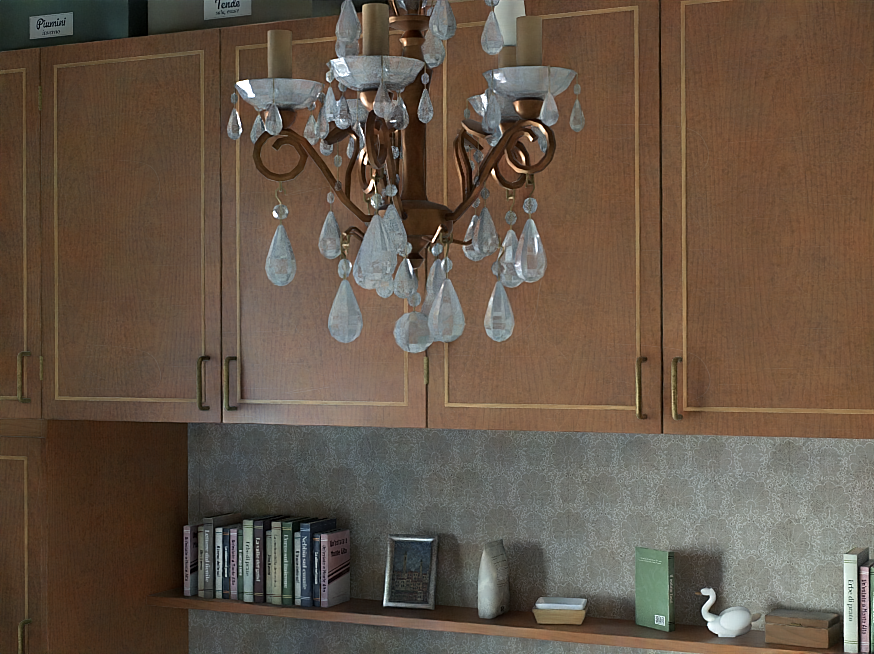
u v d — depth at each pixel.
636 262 2.987
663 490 3.588
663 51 2.967
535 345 3.081
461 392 3.152
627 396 2.997
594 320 3.027
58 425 3.681
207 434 4.141
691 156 2.942
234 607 3.865
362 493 3.935
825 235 2.831
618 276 3.005
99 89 3.554
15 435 3.687
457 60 3.157
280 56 1.565
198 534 3.957
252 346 3.371
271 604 3.842
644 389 2.982
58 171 3.606
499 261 1.591
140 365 3.502
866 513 3.386
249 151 3.376
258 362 3.365
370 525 3.924
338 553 3.840
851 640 3.228
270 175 1.572
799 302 2.852
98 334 3.554
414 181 1.575
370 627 3.924
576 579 3.681
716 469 3.533
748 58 2.894
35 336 3.634
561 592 3.698
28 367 3.643
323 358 3.293
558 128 3.060
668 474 3.582
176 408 3.459
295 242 3.324
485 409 3.128
